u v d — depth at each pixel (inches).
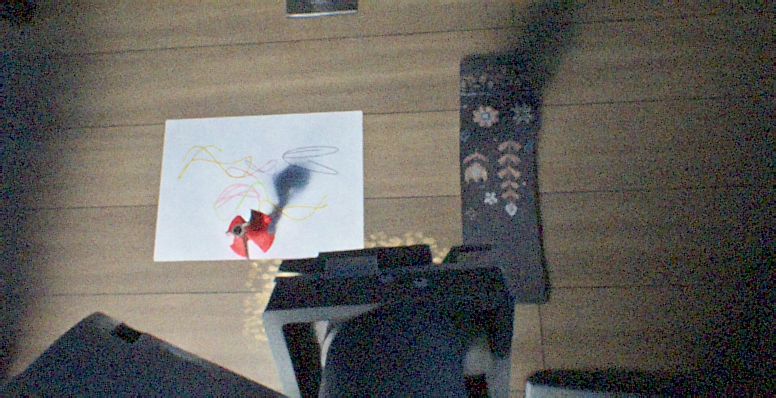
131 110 18.36
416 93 17.43
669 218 15.63
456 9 18.04
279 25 18.59
